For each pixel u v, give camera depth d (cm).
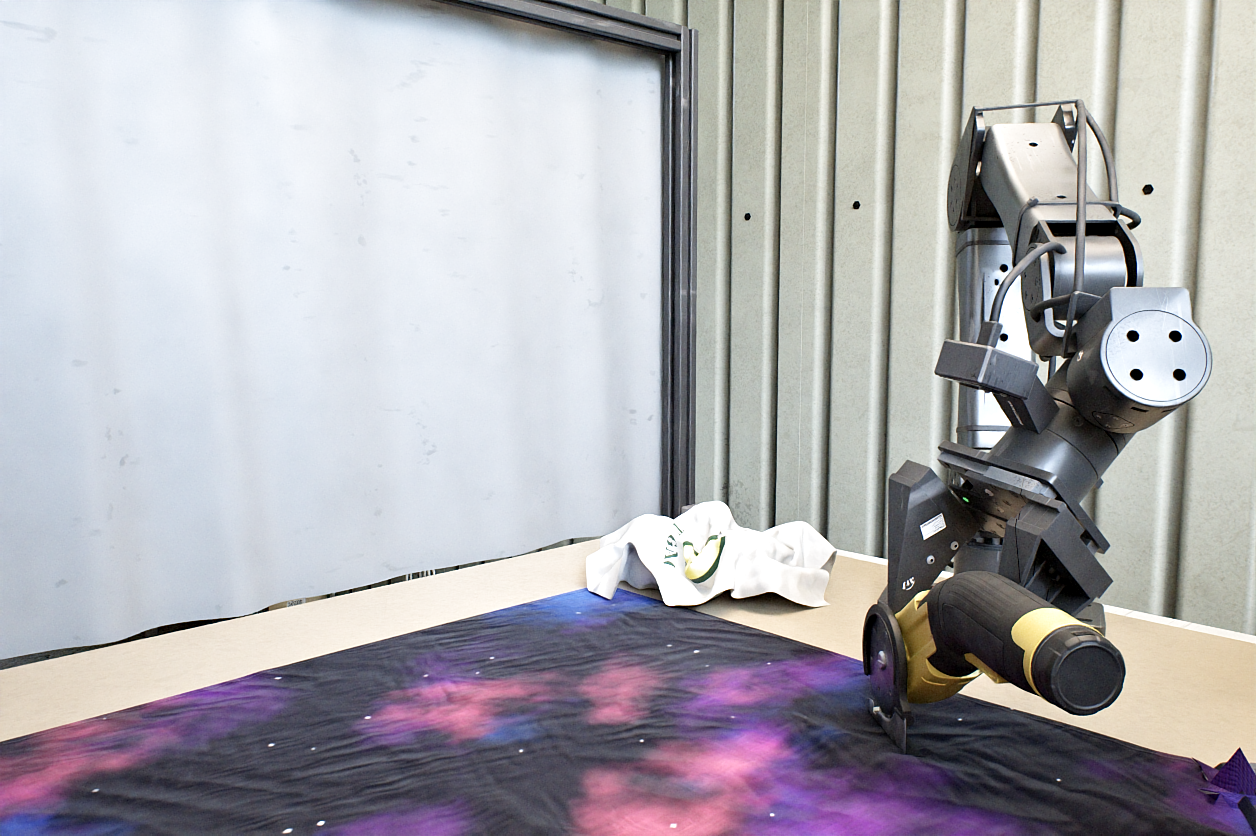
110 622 85.1
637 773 61.4
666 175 124.2
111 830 54.9
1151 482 139.9
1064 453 62.9
